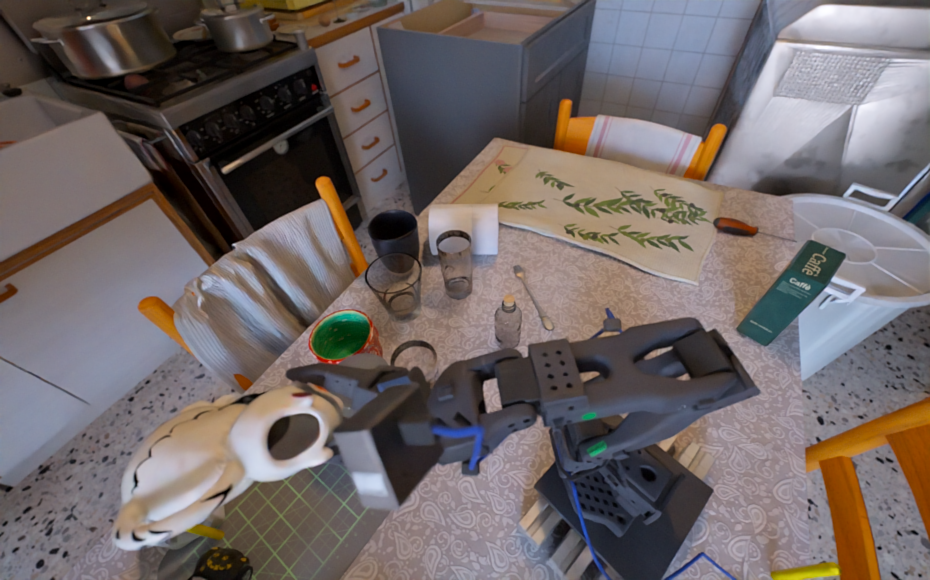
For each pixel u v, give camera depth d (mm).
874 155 1196
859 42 1050
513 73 1261
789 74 1160
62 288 1094
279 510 429
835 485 558
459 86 1394
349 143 1738
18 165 930
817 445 600
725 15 1728
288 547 405
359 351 470
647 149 926
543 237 729
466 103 1428
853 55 1072
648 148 924
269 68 1240
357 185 1789
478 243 647
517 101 1320
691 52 1879
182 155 1140
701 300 610
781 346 545
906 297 920
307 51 1339
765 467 439
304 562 395
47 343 1105
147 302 538
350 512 424
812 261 471
